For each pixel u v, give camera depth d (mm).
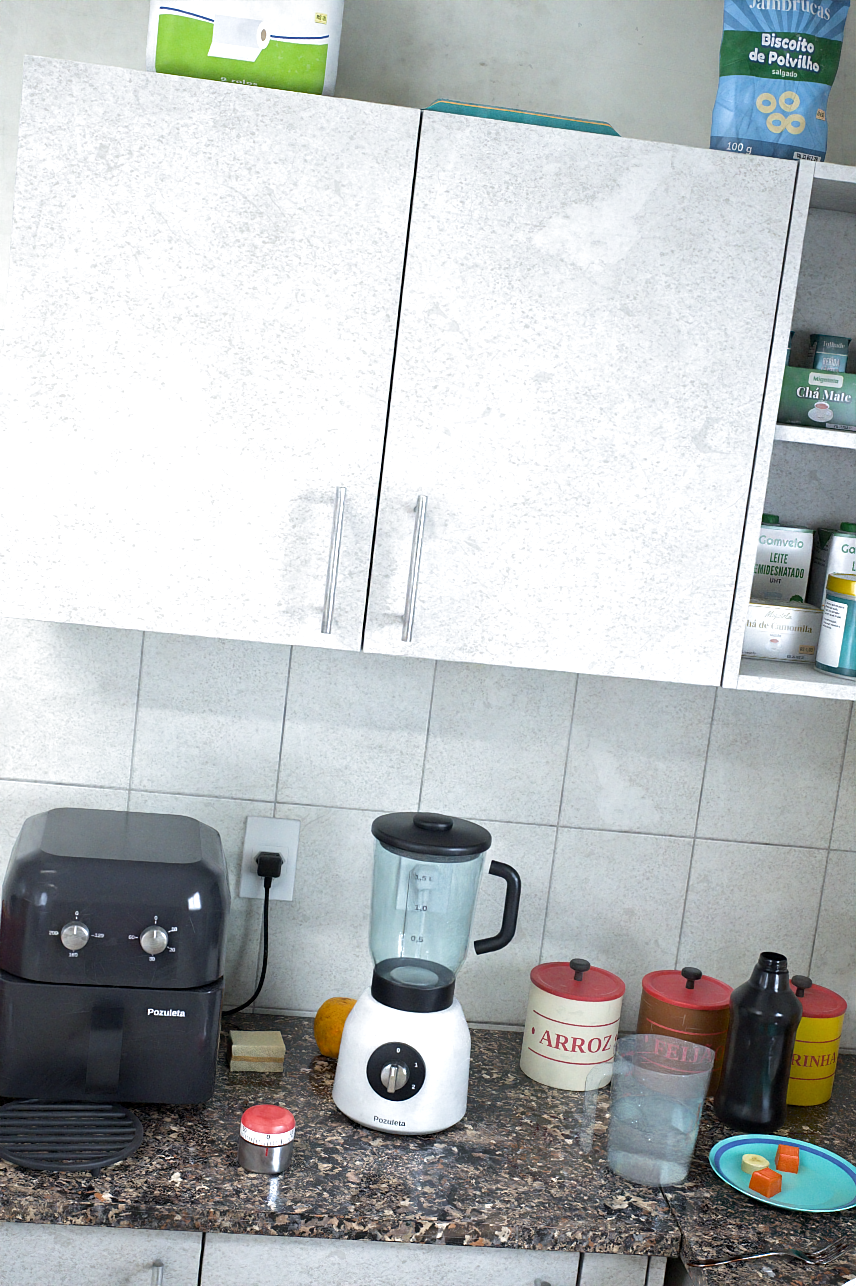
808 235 2262
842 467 2323
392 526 1969
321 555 1967
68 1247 1873
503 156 1909
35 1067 1980
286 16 1977
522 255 1930
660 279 1952
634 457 1985
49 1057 1980
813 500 2327
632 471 1988
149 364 1908
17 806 2317
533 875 2413
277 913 2383
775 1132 2197
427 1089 2047
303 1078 2190
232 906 2374
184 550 1949
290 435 1938
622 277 1947
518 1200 1937
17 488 1917
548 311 1945
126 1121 1978
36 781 2314
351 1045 2073
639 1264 1950
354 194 1899
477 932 2419
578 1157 2061
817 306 2280
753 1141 2128
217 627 1969
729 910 2454
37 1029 1972
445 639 2000
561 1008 2234
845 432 2020
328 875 2381
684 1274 2021
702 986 2319
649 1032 2280
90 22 2150
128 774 2326
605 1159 2064
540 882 2416
